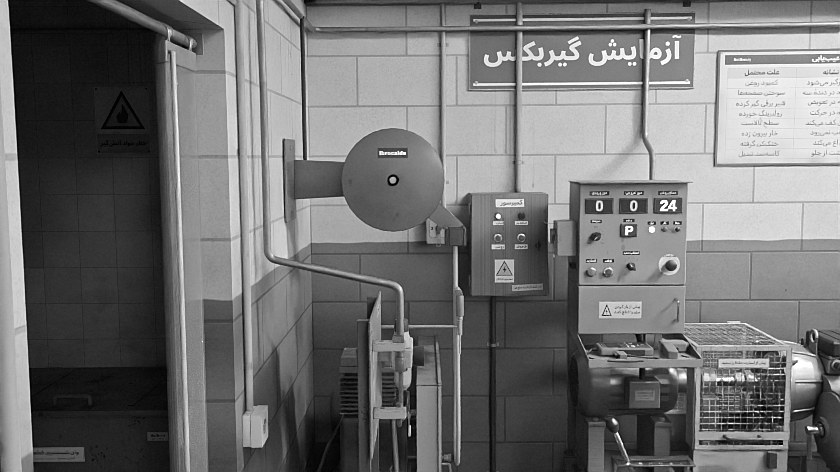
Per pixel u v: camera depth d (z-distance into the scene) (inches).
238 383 79.61
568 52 126.57
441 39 126.21
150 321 131.71
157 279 131.03
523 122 128.02
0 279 34.18
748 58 126.49
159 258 130.69
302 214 121.70
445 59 126.69
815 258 129.65
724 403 132.08
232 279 77.33
